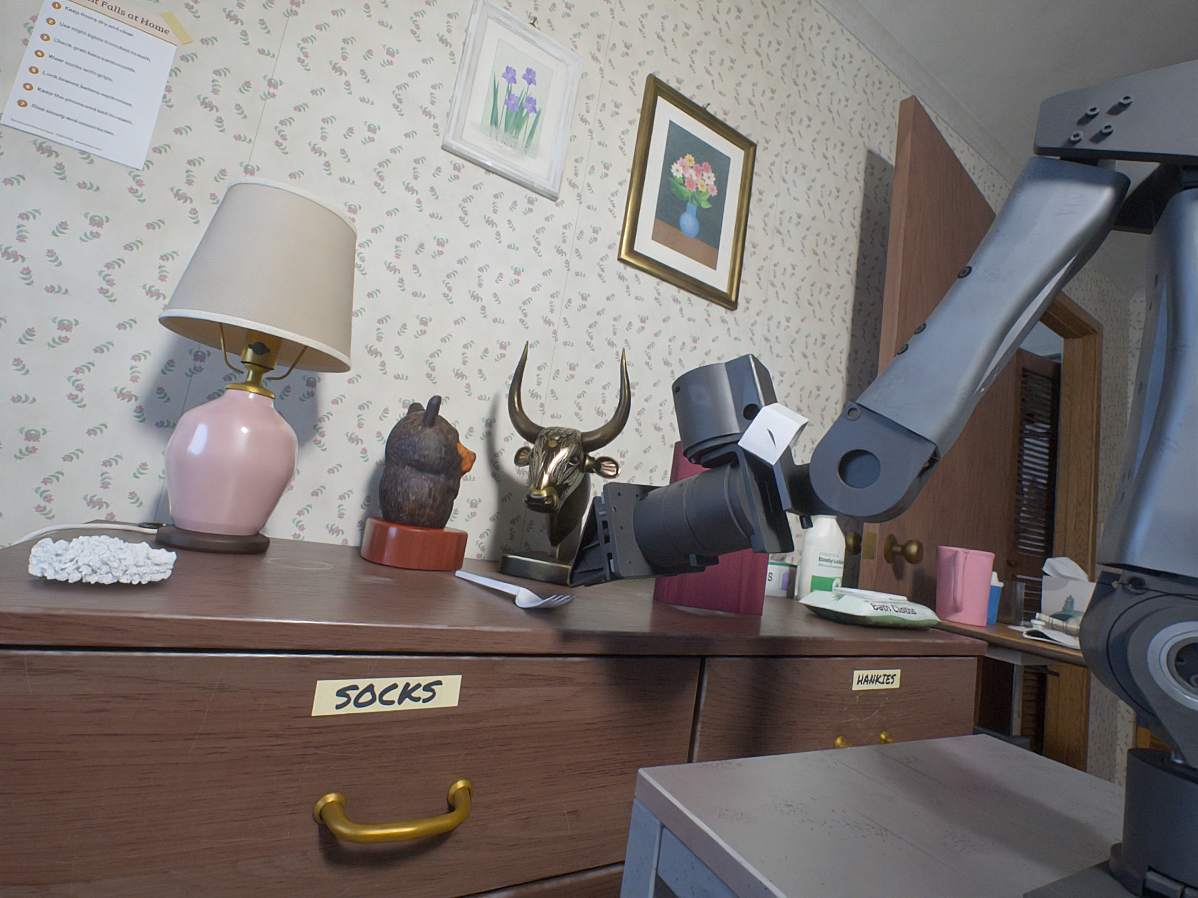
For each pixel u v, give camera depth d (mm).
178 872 336
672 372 1147
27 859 300
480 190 943
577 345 1032
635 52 1127
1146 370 276
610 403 1065
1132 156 273
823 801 301
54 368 655
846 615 807
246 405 596
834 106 1468
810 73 1421
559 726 474
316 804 375
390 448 723
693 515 380
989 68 1602
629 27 1121
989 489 1625
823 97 1445
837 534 1036
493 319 948
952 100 1726
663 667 534
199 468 554
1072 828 314
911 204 1282
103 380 678
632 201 1088
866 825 281
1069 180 291
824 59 1454
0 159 635
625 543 412
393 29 876
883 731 714
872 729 703
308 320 586
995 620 1185
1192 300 256
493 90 954
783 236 1341
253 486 581
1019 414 2504
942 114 1750
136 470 692
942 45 1556
